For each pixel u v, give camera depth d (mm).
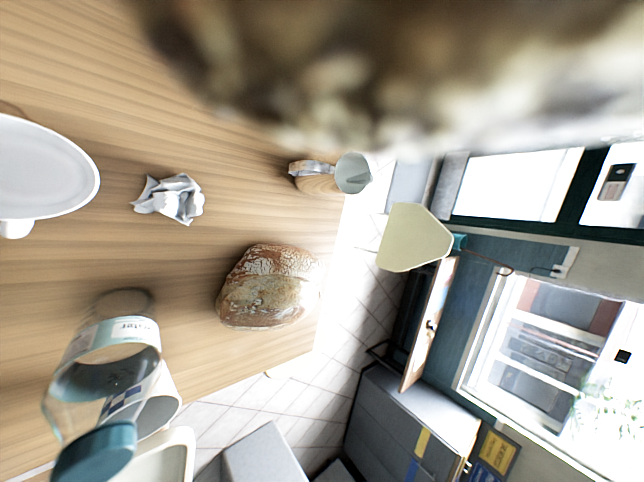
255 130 313
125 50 216
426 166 2017
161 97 242
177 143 261
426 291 2246
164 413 265
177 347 326
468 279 1963
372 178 344
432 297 1791
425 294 2252
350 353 2070
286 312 314
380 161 1603
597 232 1418
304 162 281
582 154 1477
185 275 306
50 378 246
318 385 1876
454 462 1583
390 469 1949
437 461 1652
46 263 221
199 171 283
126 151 236
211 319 347
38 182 200
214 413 1276
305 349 513
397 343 2472
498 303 1851
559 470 1508
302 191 371
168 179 248
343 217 881
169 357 322
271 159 339
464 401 1955
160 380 264
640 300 1328
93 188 185
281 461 1350
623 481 1362
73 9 191
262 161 331
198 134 272
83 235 232
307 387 1784
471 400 1915
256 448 1409
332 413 2162
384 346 2508
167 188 238
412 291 2350
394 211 875
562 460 1499
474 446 1874
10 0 172
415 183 1976
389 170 1698
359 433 2229
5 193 186
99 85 212
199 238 305
